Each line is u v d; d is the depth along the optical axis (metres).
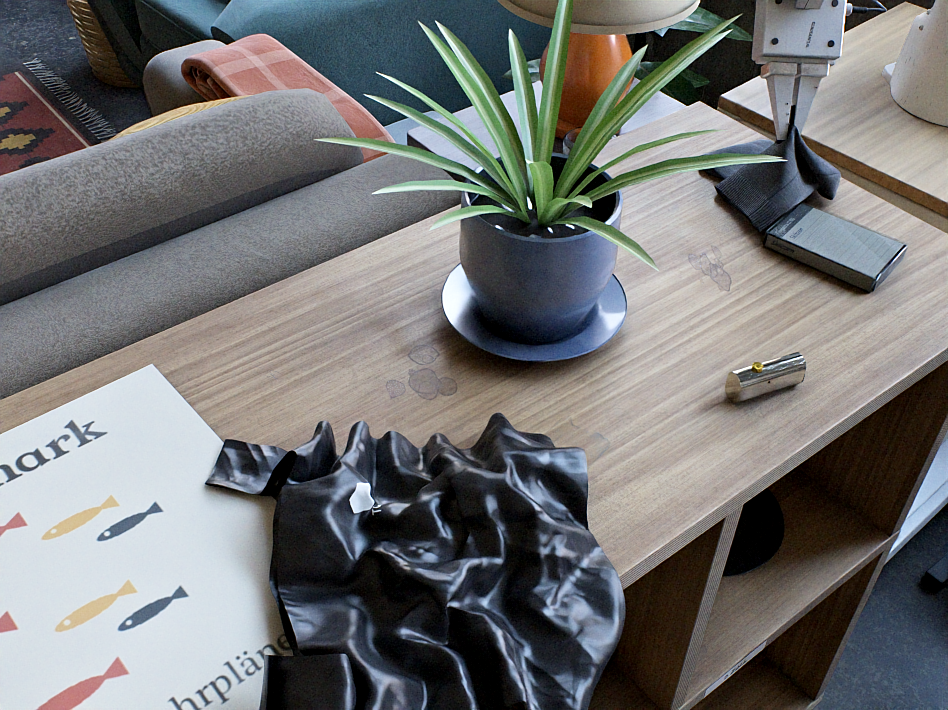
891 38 1.402
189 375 0.836
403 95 2.094
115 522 0.721
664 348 0.872
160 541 0.710
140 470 0.755
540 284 0.797
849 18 1.817
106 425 0.787
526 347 0.848
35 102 2.678
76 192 0.964
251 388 0.826
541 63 1.507
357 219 1.031
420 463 0.763
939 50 1.208
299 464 0.716
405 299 0.912
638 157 1.091
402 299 0.912
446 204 1.070
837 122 1.237
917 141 1.209
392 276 0.935
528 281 0.796
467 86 0.806
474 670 0.644
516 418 0.809
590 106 1.492
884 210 1.029
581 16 1.331
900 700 1.508
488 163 0.823
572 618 0.666
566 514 0.723
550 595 0.671
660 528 0.733
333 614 0.654
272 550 0.688
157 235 1.011
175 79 1.639
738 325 0.896
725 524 0.816
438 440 0.759
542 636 0.663
